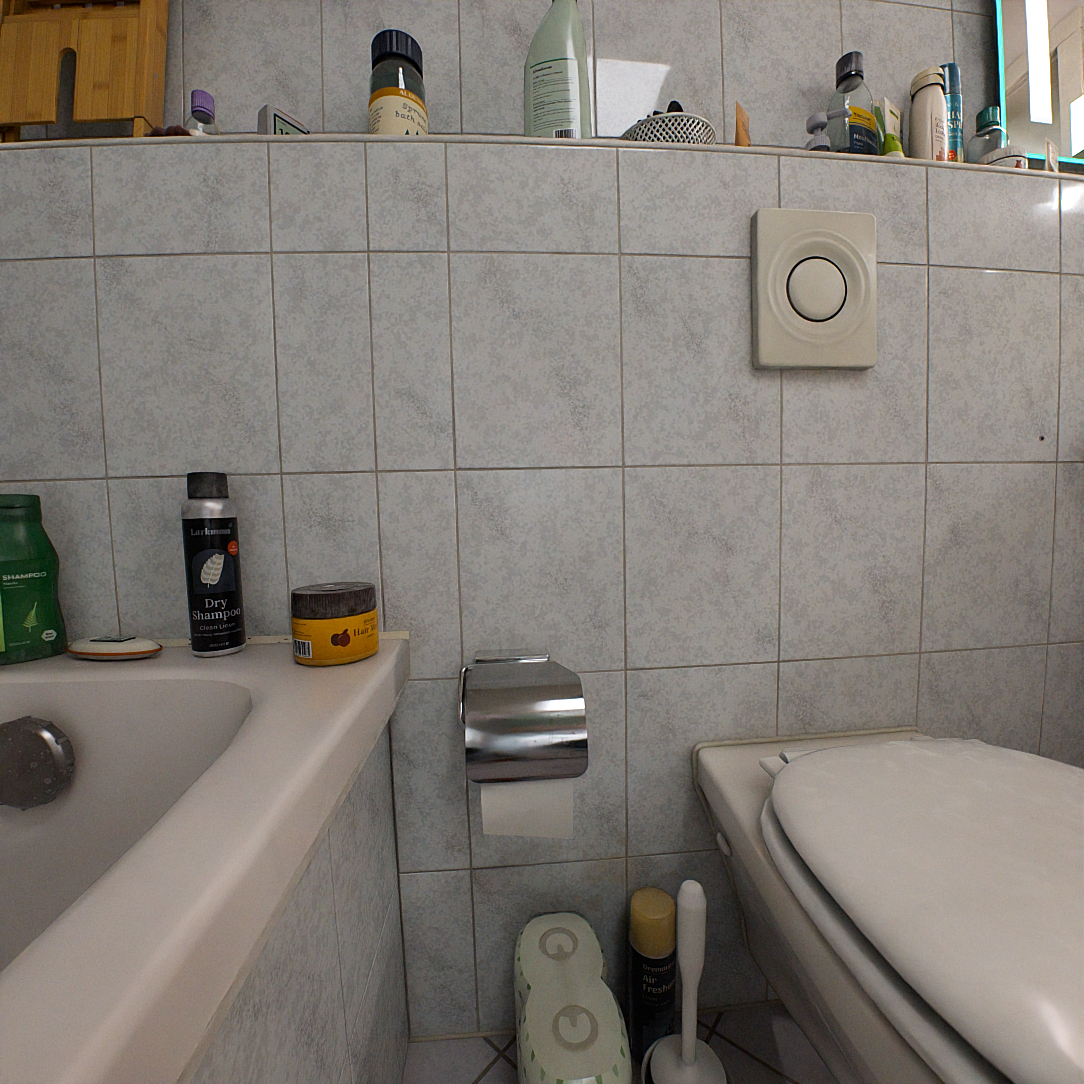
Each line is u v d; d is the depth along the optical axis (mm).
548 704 506
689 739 614
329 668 466
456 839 601
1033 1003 224
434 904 605
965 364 607
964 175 589
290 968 302
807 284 567
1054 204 601
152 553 551
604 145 556
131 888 187
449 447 567
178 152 522
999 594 633
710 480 592
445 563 576
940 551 622
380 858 524
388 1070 509
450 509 572
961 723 642
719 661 610
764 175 571
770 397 591
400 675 527
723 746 609
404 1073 575
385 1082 495
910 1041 244
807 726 625
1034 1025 215
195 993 168
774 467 597
